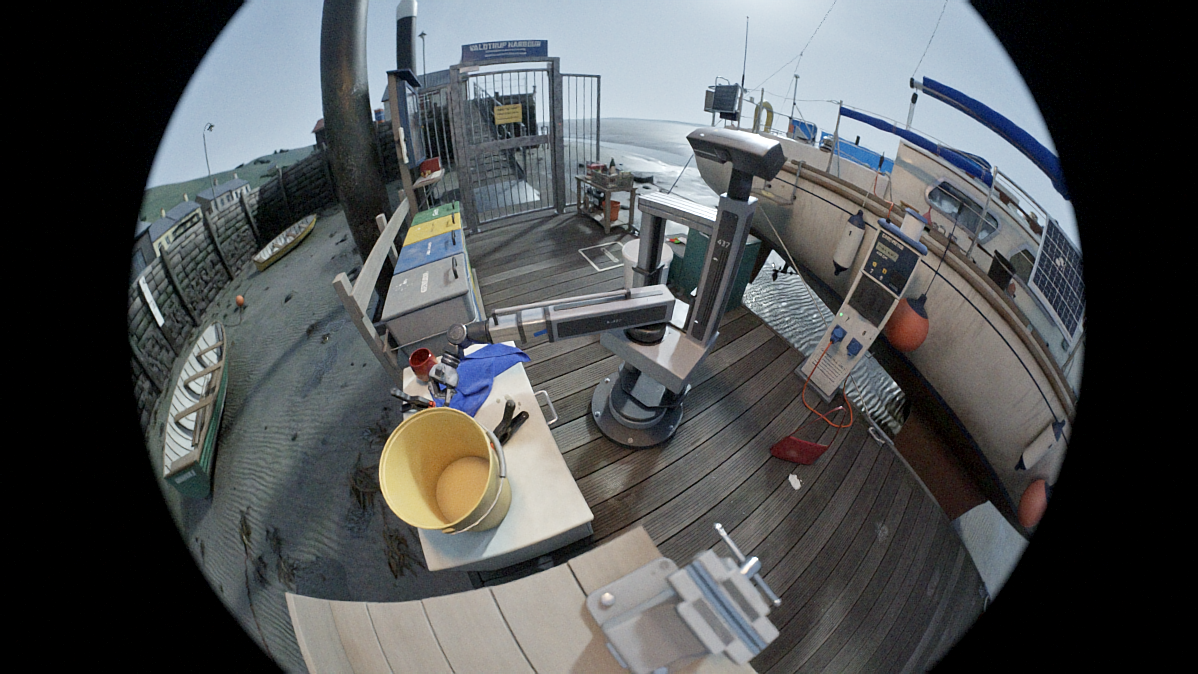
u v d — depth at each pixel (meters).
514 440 0.718
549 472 0.652
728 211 0.619
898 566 0.414
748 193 0.578
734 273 0.751
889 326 1.063
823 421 1.252
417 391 0.810
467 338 0.753
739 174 0.553
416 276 1.031
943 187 0.712
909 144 0.842
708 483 1.069
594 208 3.479
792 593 0.576
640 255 0.986
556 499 0.596
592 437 1.266
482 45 1.770
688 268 2.020
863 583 0.457
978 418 0.497
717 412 1.367
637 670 0.115
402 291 0.945
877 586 0.397
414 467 0.489
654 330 0.894
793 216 1.838
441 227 1.467
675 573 0.182
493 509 0.454
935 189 0.781
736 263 0.716
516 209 3.776
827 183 1.383
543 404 1.400
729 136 0.488
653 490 1.061
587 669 0.140
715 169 2.601
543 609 0.210
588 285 2.247
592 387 1.496
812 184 1.520
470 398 0.810
